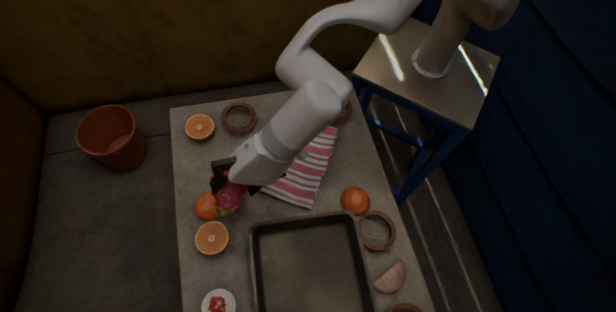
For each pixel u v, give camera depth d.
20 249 1.510
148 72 1.773
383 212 0.826
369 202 0.816
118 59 1.650
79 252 1.559
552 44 1.048
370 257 0.776
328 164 0.877
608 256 1.020
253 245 0.728
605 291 1.069
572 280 1.151
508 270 1.458
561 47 1.022
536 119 1.159
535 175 1.217
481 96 1.046
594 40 0.931
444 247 1.655
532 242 1.284
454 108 1.020
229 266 0.752
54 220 1.620
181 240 0.772
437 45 0.973
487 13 0.805
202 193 0.825
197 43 1.678
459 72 1.086
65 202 1.663
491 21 0.784
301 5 1.618
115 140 1.827
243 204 0.817
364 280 0.718
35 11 1.347
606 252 1.021
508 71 1.245
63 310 1.450
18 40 1.442
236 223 0.796
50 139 1.815
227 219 0.799
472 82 1.070
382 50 1.113
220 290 0.693
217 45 1.718
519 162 1.284
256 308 0.671
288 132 0.541
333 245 0.780
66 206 1.654
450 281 1.584
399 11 0.535
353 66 2.111
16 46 1.465
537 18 1.083
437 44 0.970
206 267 0.749
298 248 0.773
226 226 0.792
